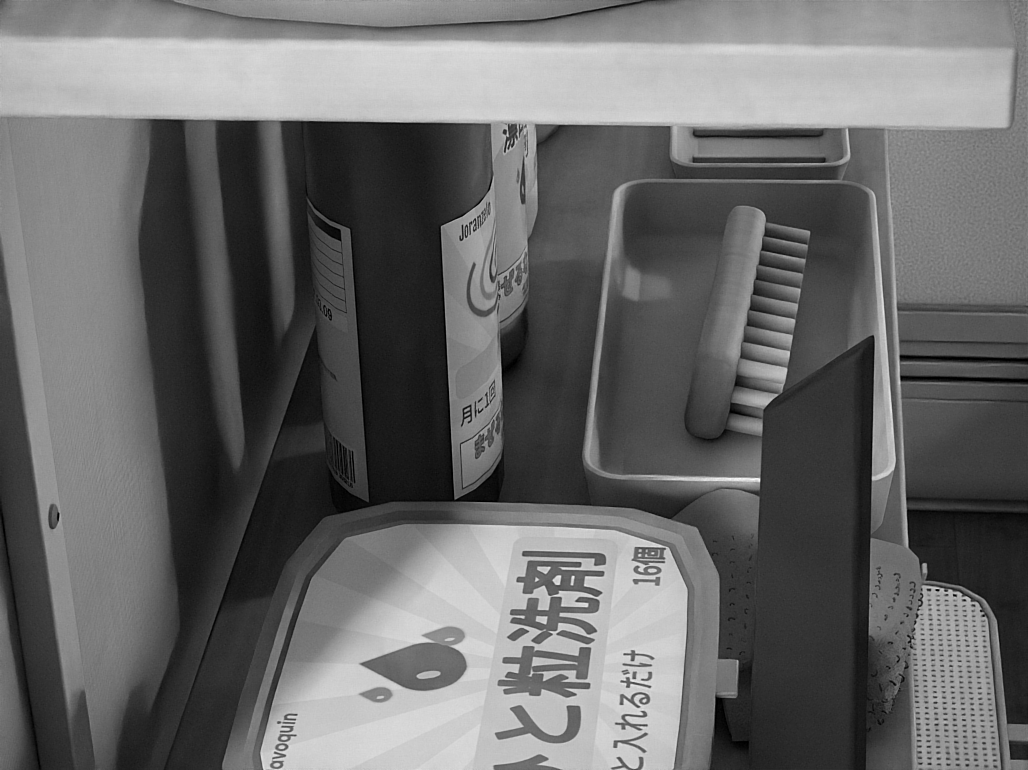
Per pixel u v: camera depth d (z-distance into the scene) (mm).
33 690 788
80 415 841
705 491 996
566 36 567
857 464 694
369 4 570
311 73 572
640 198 1217
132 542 912
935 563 3286
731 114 568
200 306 1009
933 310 3259
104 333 868
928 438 3346
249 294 1099
